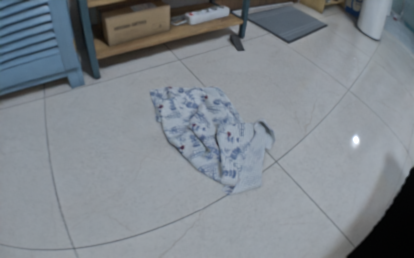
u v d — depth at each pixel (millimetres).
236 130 607
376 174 355
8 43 591
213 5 1268
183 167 544
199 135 611
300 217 358
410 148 308
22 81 668
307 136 591
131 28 881
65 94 781
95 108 729
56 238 318
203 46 1081
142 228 388
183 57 1000
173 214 424
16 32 591
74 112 706
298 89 794
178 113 710
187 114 709
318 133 593
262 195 447
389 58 975
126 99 772
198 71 911
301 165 503
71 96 774
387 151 408
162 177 518
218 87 783
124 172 526
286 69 913
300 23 1350
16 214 338
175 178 515
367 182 352
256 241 332
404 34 1479
